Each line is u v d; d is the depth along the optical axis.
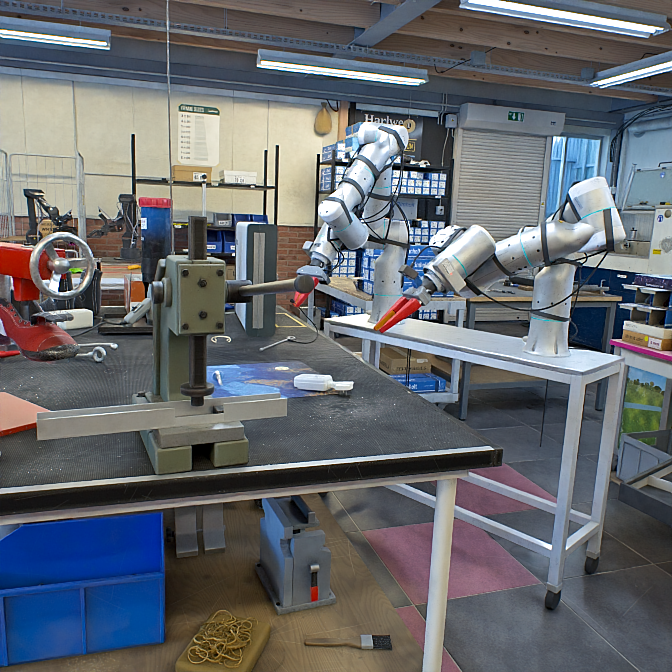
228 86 6.376
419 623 1.943
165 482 1.083
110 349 2.052
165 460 1.090
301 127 6.769
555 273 2.037
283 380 1.750
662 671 1.775
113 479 1.071
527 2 3.929
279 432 1.335
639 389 2.970
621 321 5.841
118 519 1.755
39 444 1.213
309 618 1.662
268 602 1.723
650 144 7.543
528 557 2.355
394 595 2.082
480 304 3.828
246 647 1.475
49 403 1.466
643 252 5.717
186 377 1.294
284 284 0.922
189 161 6.476
